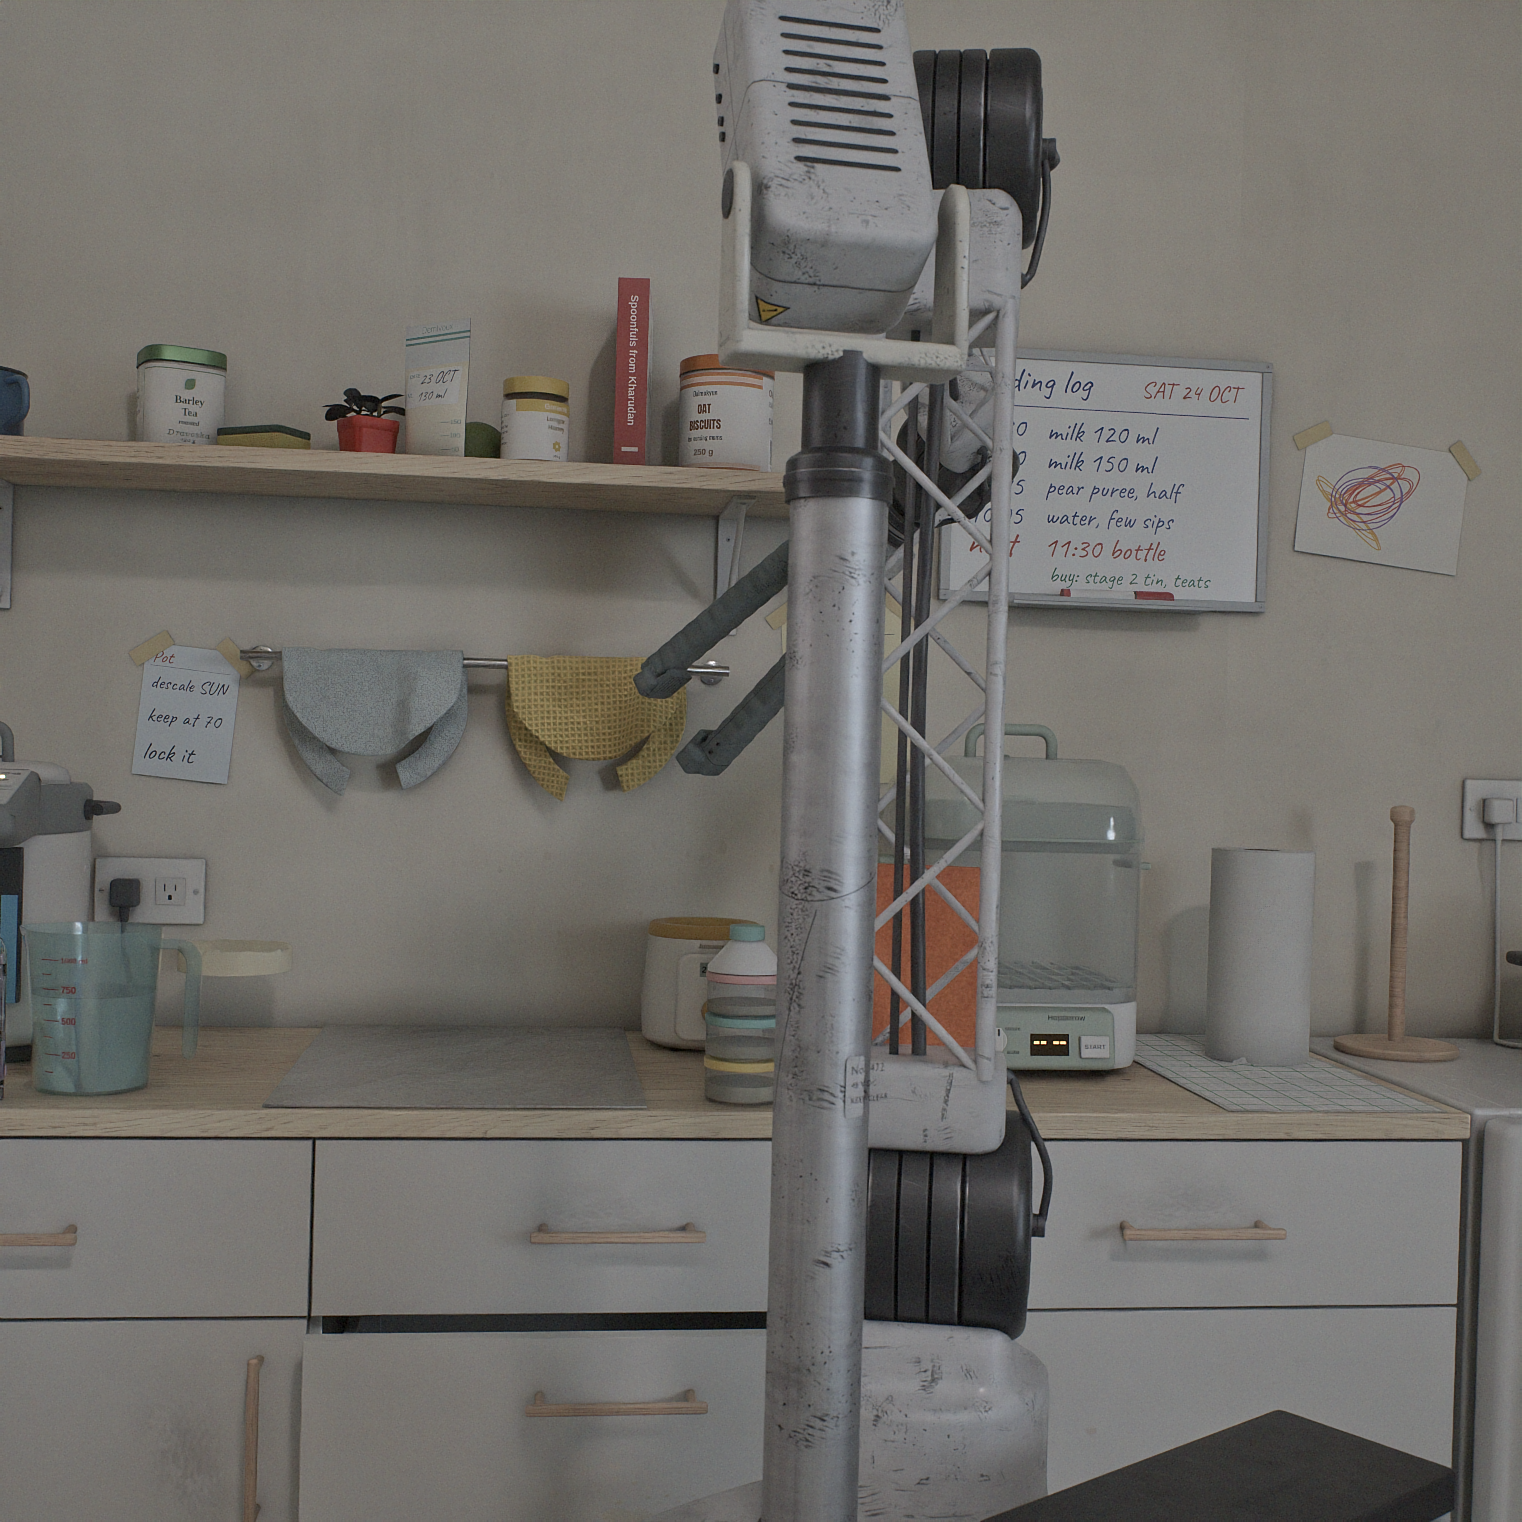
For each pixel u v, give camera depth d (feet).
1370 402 7.049
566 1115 5.132
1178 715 6.964
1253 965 6.236
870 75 3.222
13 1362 4.964
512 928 6.657
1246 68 6.973
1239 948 6.263
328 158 6.547
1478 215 7.097
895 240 3.070
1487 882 7.129
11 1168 4.958
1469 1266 5.574
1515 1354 5.368
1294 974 6.240
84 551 6.455
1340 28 7.019
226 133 6.502
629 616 6.699
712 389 6.281
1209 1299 5.388
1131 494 6.897
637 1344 4.996
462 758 6.628
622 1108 5.197
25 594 6.431
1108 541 6.888
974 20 6.838
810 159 3.095
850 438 3.049
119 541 6.470
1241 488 6.951
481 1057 5.934
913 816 3.813
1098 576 6.884
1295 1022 6.248
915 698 3.825
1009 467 3.666
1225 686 6.987
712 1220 5.200
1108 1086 5.779
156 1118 4.992
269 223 6.524
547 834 6.669
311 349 6.546
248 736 6.532
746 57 3.198
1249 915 6.244
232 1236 5.034
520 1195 5.132
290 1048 6.061
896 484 5.501
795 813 3.061
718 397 6.276
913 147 3.166
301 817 6.558
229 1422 5.037
